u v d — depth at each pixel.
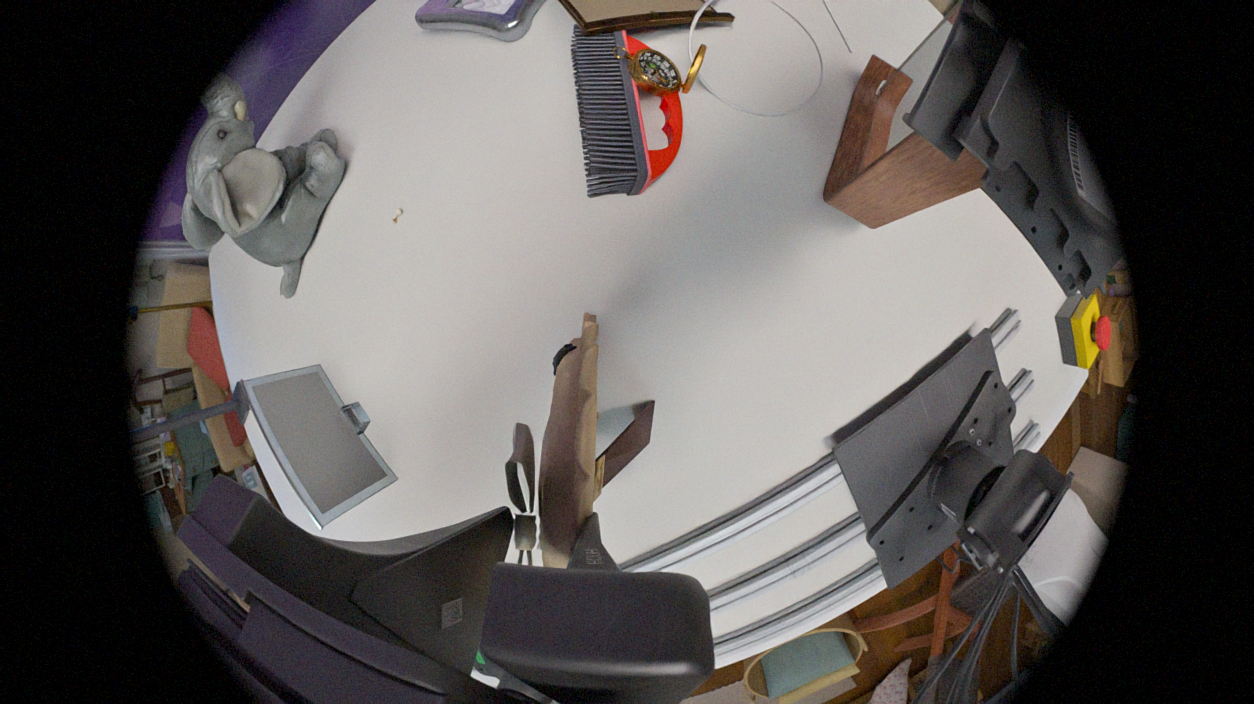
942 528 0.262
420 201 0.311
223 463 0.951
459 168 0.301
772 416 0.297
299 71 0.292
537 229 0.300
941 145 0.072
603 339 0.306
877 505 0.268
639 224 0.289
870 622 1.172
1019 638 1.114
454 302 0.320
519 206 0.300
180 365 0.828
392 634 0.058
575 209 0.294
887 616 1.110
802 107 0.252
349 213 0.324
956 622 0.856
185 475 0.983
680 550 0.303
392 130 0.304
